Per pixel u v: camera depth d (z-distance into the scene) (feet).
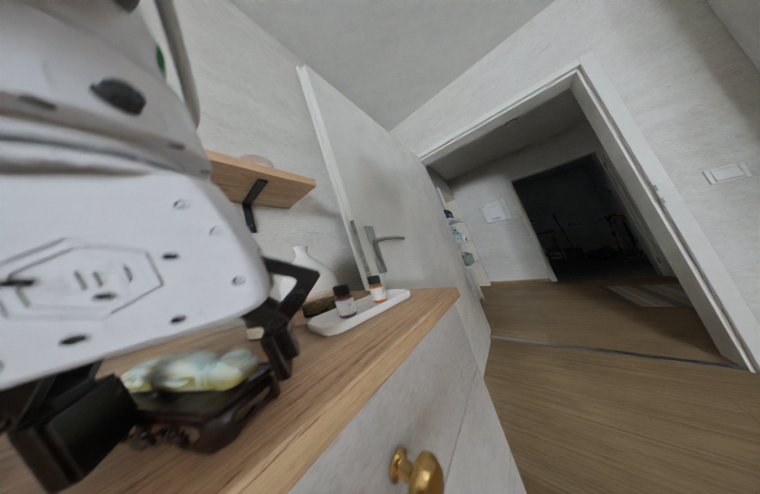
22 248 0.188
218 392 0.307
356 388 0.354
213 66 1.829
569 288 6.279
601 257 9.349
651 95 2.428
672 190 2.373
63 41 0.194
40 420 0.214
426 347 0.648
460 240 5.140
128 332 0.219
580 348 3.176
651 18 2.370
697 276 2.367
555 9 2.902
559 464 1.684
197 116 0.390
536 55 3.096
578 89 2.977
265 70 2.355
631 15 2.463
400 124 4.935
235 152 1.702
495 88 3.508
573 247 11.511
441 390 0.629
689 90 2.255
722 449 1.580
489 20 2.996
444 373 0.679
